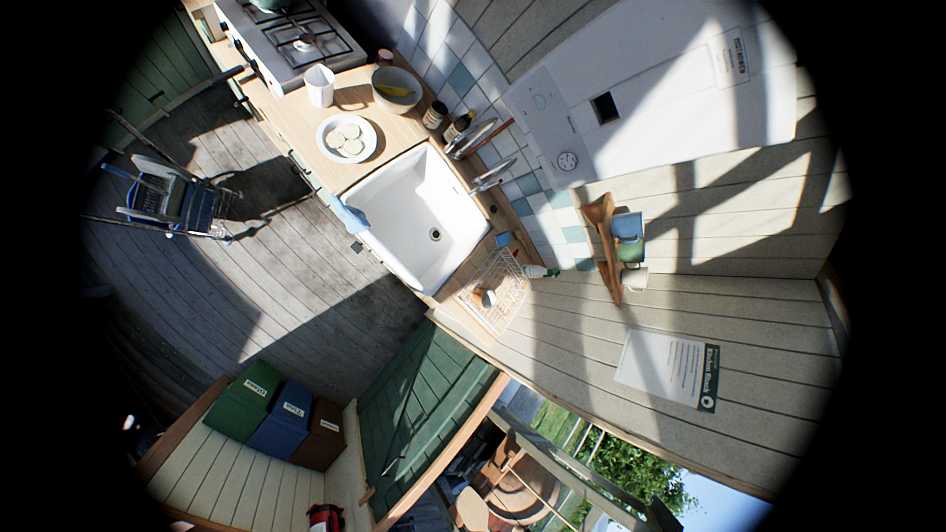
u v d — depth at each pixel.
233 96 0.630
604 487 0.938
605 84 0.228
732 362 0.233
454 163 0.752
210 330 0.677
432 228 0.945
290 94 0.373
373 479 0.591
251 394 0.609
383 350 1.411
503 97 0.370
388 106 0.505
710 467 0.139
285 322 0.996
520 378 0.668
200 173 0.603
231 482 0.294
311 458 0.688
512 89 0.342
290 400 0.816
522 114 0.380
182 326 0.555
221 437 0.416
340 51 0.414
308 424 0.830
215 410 0.437
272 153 0.888
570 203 0.651
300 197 1.040
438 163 0.747
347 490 0.574
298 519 0.369
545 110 0.340
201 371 0.602
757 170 0.169
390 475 0.580
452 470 1.499
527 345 0.773
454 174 0.771
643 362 0.421
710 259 0.379
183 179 0.357
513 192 0.798
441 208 0.974
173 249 0.530
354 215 0.550
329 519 0.376
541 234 0.883
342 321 1.234
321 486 0.626
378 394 1.151
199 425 0.359
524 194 0.767
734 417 0.163
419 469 0.573
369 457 0.733
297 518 0.371
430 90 0.605
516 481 1.005
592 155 0.352
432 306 1.547
